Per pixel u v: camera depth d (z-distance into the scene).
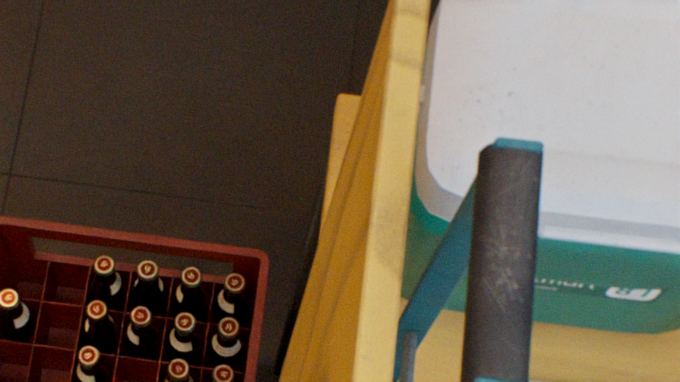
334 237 0.807
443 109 0.985
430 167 0.978
